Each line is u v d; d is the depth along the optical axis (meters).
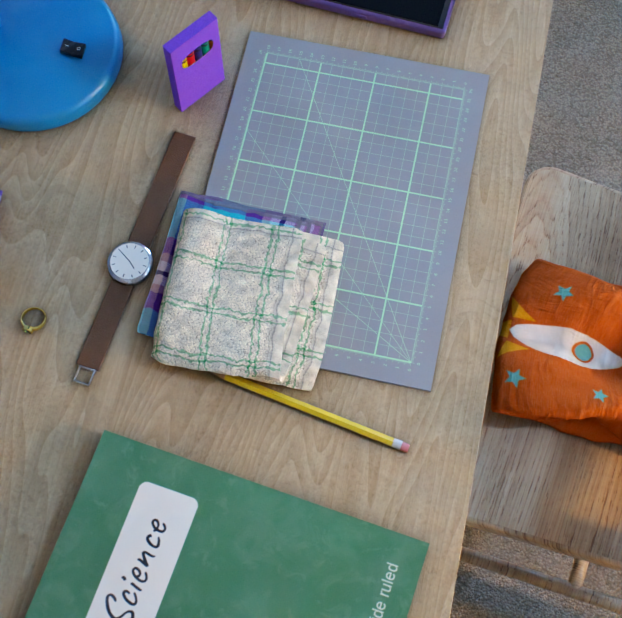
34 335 0.951
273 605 0.861
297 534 0.881
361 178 1.000
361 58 1.045
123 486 0.894
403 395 0.932
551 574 1.618
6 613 0.870
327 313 0.946
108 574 0.870
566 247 1.297
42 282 0.969
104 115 1.027
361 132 1.017
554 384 1.174
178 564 0.873
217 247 0.952
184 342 0.924
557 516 1.187
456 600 1.606
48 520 0.895
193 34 0.951
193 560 0.874
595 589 1.611
